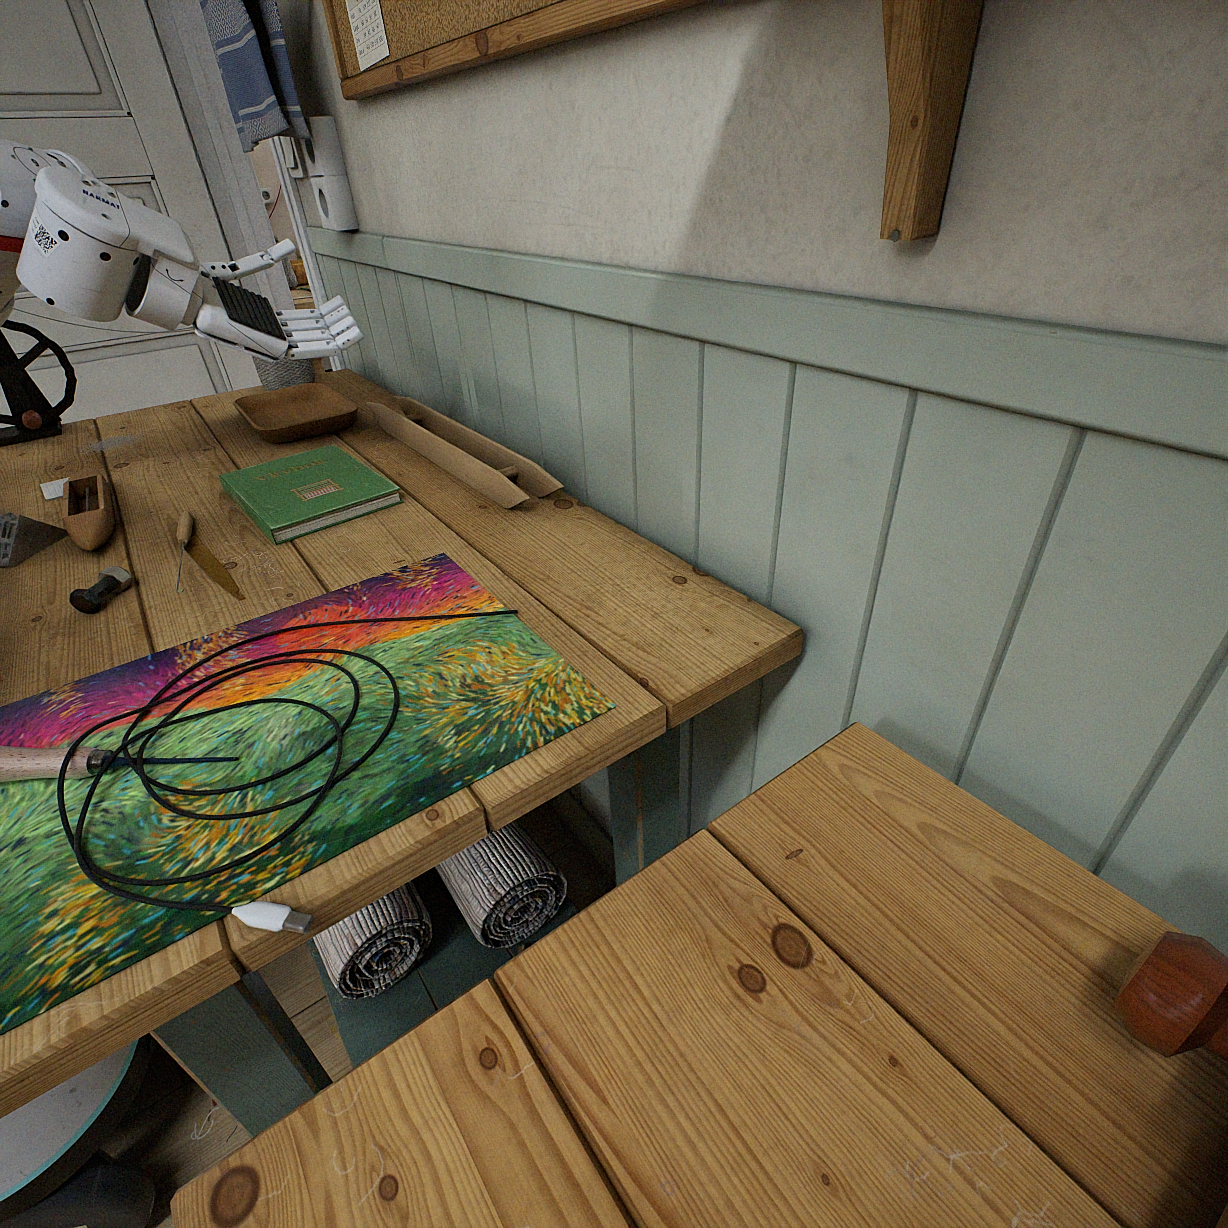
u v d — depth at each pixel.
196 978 0.335
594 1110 0.292
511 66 0.598
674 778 0.659
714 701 0.509
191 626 0.588
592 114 0.538
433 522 0.737
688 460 0.601
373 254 1.008
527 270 0.683
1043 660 0.401
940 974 0.332
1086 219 0.306
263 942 0.350
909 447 0.420
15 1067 0.300
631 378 0.626
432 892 0.986
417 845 0.388
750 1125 0.285
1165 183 0.281
